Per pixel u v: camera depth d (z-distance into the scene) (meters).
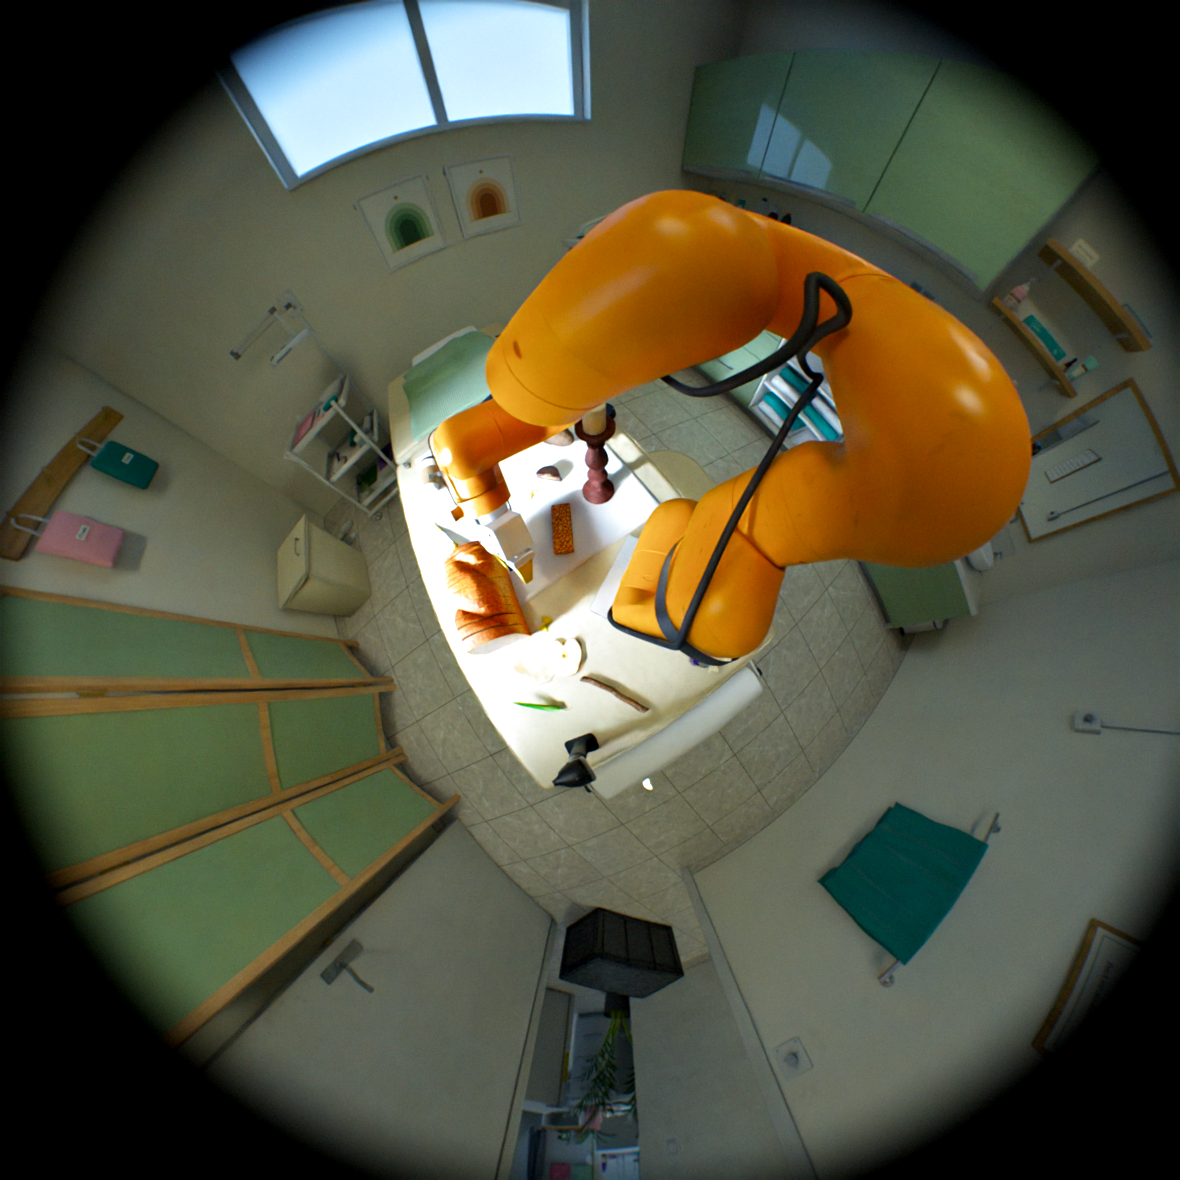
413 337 0.862
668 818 1.044
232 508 0.421
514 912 0.654
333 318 0.419
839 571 1.368
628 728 0.545
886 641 1.263
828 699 1.188
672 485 0.682
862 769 0.795
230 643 0.286
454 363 0.752
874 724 0.984
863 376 0.050
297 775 0.350
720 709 0.620
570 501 0.657
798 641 1.269
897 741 0.730
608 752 0.531
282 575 0.695
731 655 0.199
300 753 0.406
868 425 0.058
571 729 0.541
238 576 0.441
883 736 0.848
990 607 0.569
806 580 1.348
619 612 0.292
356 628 1.216
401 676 1.173
